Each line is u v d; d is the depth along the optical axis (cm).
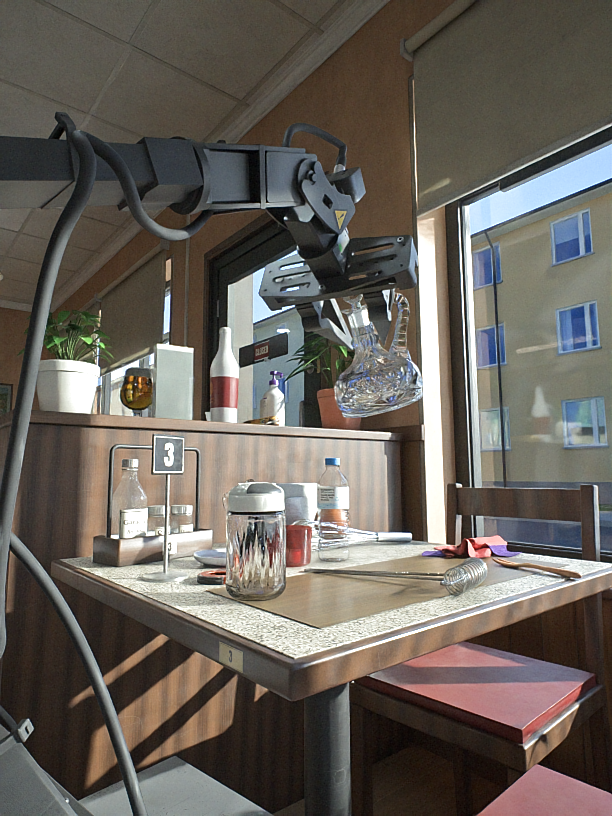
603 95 140.1
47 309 26.1
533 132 155.1
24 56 247.3
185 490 133.1
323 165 237.9
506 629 154.2
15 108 282.4
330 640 48.1
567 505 125.9
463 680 109.9
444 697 101.6
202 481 136.3
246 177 36.6
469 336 193.8
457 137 176.4
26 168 24.9
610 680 132.0
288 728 145.1
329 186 41.7
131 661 120.6
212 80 263.1
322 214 41.9
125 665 119.7
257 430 147.3
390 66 209.0
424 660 121.8
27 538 109.9
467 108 174.0
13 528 108.5
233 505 64.0
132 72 257.5
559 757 140.1
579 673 113.4
